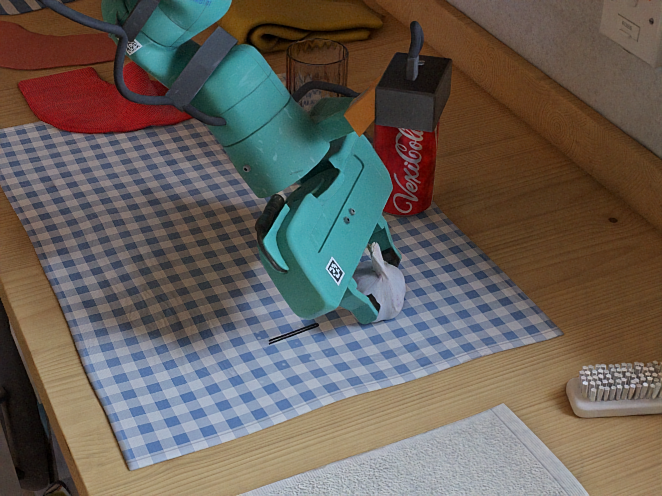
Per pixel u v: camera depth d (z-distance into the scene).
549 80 1.249
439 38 1.424
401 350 0.968
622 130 1.170
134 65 1.288
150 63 0.897
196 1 0.856
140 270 1.053
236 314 1.004
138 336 0.977
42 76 1.365
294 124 0.914
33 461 1.535
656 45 1.071
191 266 1.060
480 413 0.901
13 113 1.290
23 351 1.001
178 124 1.275
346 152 0.975
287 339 0.977
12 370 1.467
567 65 1.229
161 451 0.867
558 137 1.240
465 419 0.896
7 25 1.470
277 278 0.895
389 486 0.839
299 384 0.931
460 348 0.971
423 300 1.025
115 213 1.126
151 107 1.264
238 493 0.836
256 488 0.840
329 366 0.950
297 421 0.898
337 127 0.930
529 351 0.972
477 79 1.365
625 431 0.895
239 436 0.881
